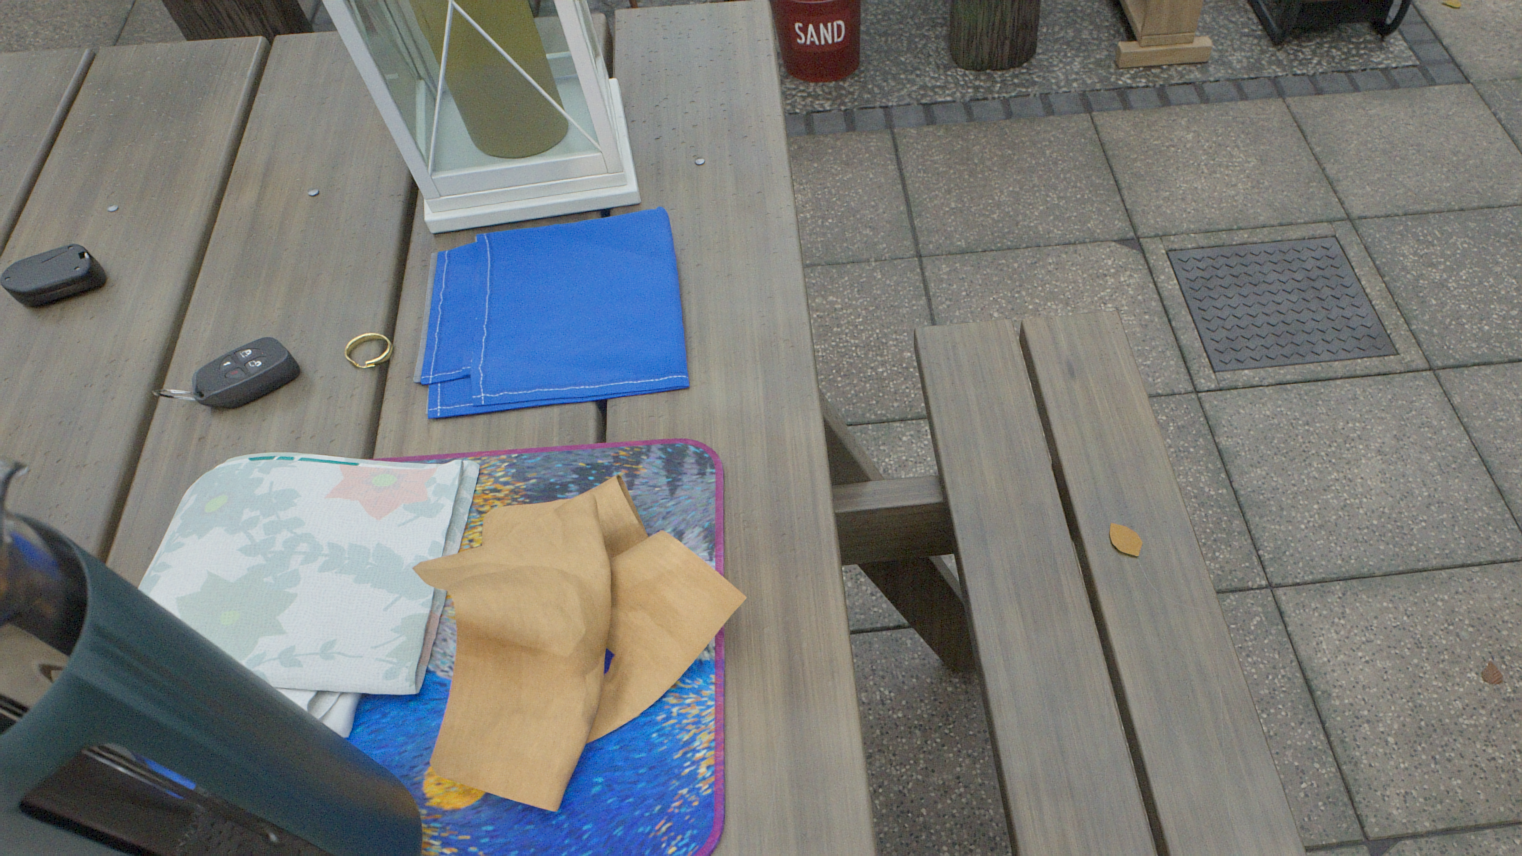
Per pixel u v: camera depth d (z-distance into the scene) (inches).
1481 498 56.53
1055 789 28.42
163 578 16.09
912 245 67.58
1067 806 28.16
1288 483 57.14
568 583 14.51
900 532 36.65
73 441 18.92
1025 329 37.72
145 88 24.63
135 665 9.00
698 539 17.51
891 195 70.24
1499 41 79.50
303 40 25.68
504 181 21.32
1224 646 30.73
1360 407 60.03
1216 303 64.62
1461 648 51.65
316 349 20.12
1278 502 56.46
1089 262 66.67
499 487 18.12
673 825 14.89
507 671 14.45
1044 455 34.59
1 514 7.85
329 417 19.21
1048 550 32.58
